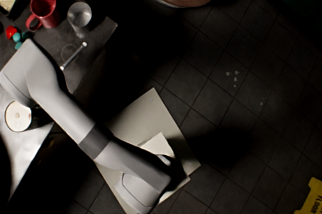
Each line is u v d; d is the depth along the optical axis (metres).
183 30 1.726
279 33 1.808
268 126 1.740
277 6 1.794
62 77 0.370
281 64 1.789
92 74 1.095
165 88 1.681
